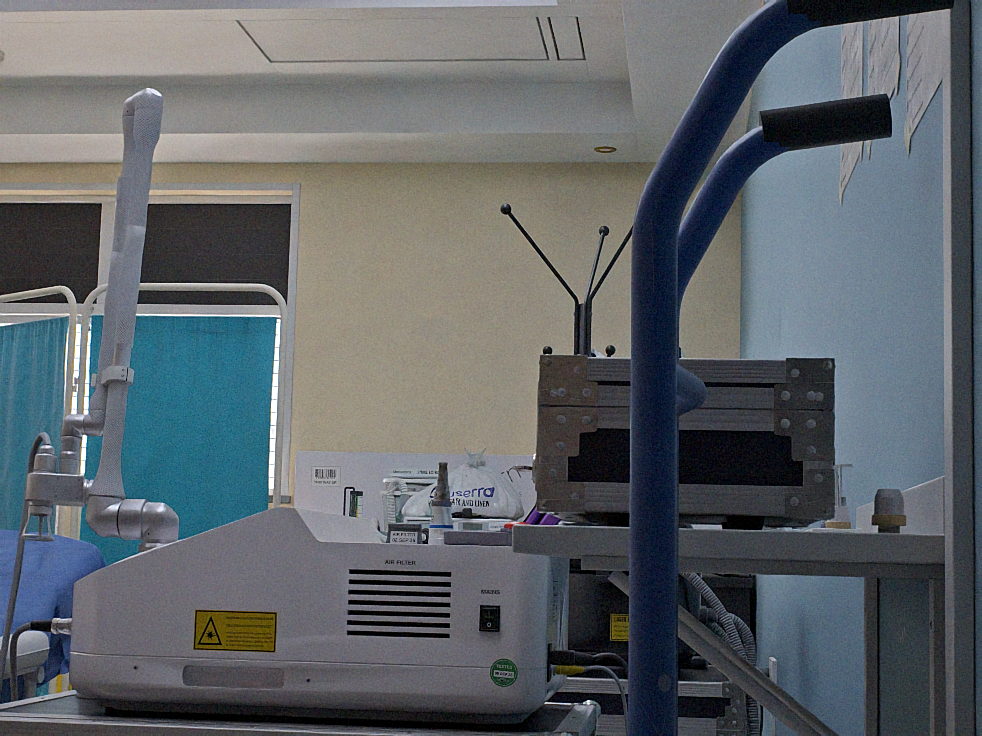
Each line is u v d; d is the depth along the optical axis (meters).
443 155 7.048
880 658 1.843
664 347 0.910
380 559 2.116
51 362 5.307
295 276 7.181
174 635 2.134
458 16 5.884
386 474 6.949
